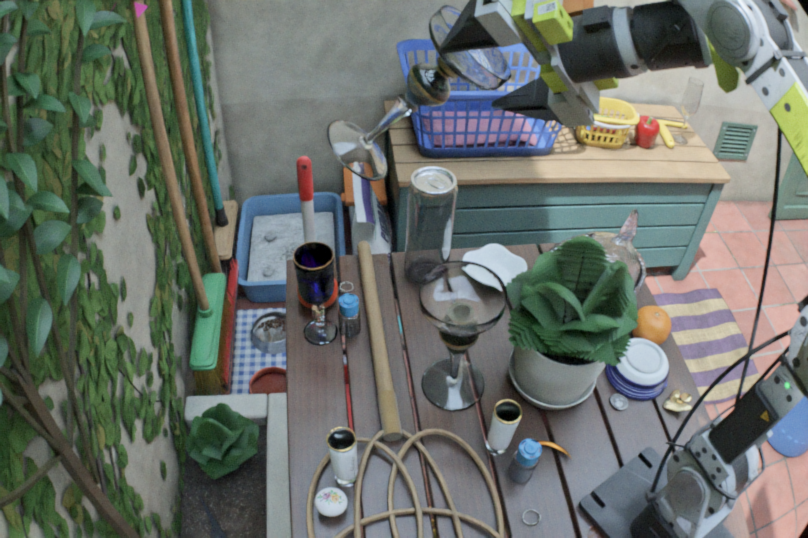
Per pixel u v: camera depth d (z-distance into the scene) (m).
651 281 1.941
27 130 0.463
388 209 2.011
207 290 1.313
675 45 0.400
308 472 0.676
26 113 0.546
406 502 0.653
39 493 0.516
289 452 0.693
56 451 0.523
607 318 0.625
